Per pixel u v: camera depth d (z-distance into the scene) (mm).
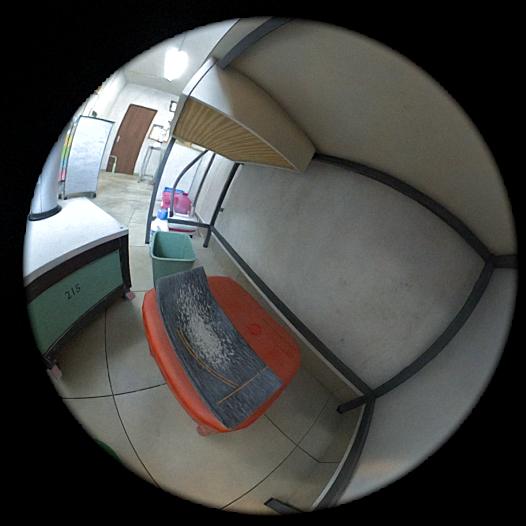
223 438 177
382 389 258
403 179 243
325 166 475
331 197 474
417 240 281
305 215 551
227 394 96
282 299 631
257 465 122
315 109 196
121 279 305
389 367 308
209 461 98
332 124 226
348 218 438
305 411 329
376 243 378
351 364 408
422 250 271
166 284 177
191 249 497
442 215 179
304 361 535
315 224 524
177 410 193
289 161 385
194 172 1566
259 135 271
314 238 529
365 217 397
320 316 510
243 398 99
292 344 254
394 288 337
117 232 236
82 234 138
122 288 314
